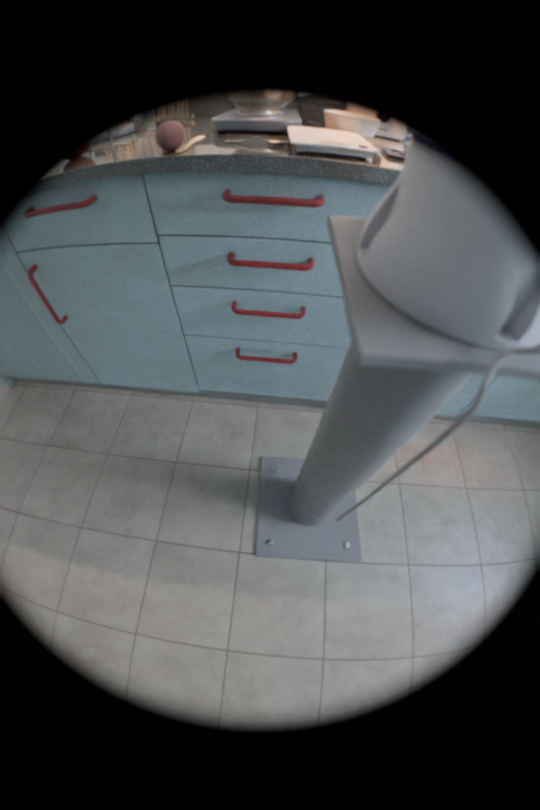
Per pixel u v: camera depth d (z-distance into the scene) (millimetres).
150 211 574
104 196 542
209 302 775
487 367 188
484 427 1214
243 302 765
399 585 880
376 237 211
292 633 809
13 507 985
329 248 613
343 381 379
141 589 866
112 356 1016
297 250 626
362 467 475
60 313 849
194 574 898
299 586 883
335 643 792
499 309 169
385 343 194
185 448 1142
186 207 562
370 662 757
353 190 503
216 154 457
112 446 1141
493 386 933
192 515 1002
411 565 914
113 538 949
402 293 203
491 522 983
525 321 177
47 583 851
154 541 951
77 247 650
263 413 1238
